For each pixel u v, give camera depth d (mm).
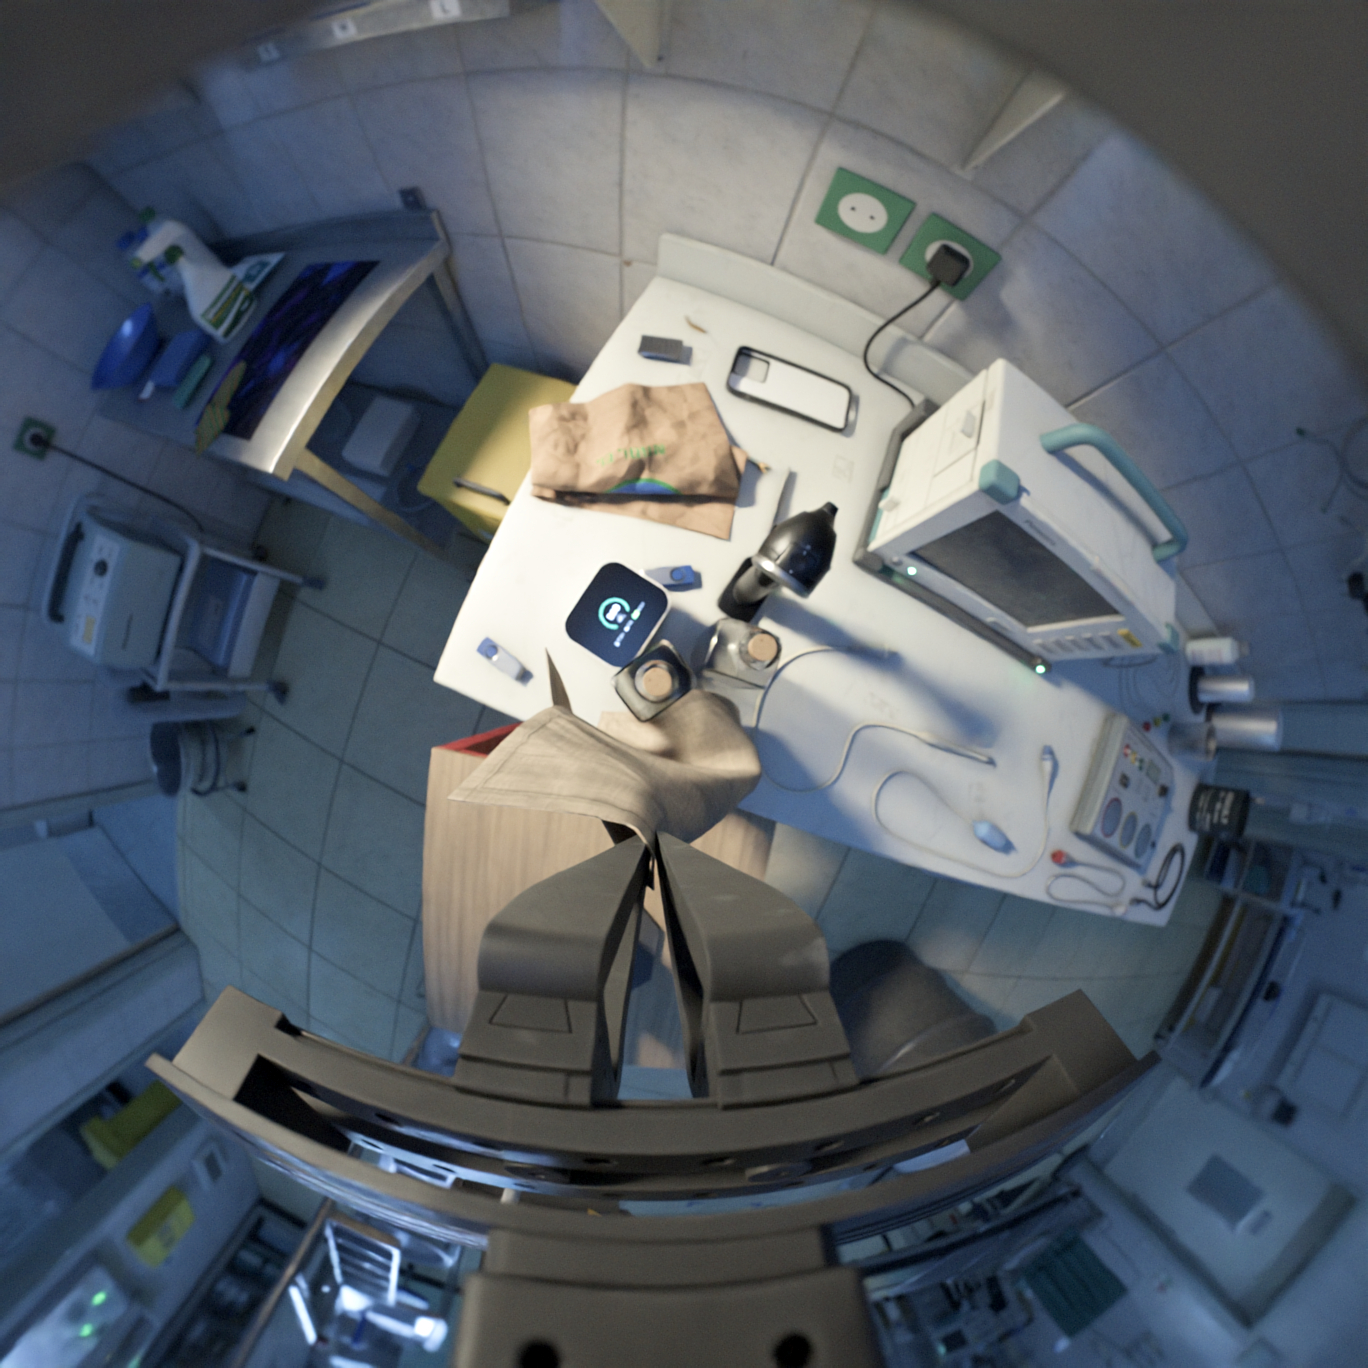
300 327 400
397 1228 435
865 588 481
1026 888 506
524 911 68
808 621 473
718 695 395
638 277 491
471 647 434
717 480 439
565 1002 57
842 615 477
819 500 477
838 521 479
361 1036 1190
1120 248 157
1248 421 186
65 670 433
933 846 487
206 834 1131
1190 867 1721
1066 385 362
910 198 246
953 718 492
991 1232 643
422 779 1266
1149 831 491
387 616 1261
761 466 468
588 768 161
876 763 479
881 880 1424
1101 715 526
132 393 333
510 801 137
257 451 398
